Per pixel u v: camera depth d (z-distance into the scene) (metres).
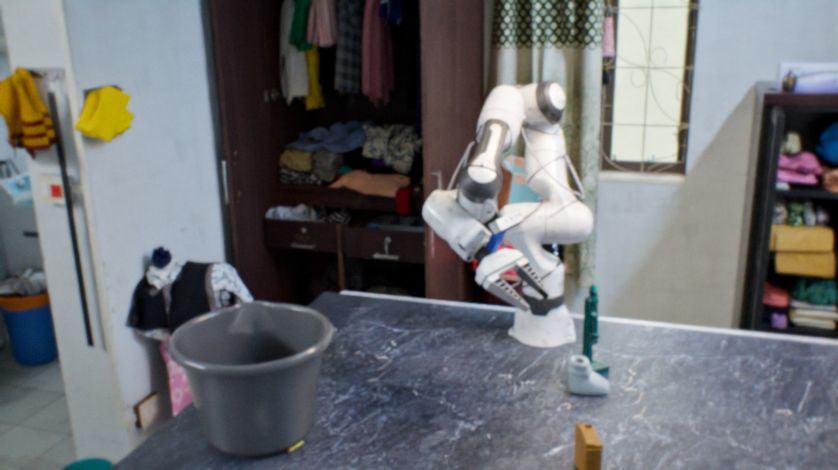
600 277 3.714
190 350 1.731
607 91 3.553
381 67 3.458
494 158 1.856
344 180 3.529
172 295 2.778
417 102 3.358
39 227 2.647
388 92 3.537
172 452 1.686
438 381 1.972
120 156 2.645
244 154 3.267
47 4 2.382
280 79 3.571
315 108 3.929
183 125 2.966
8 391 3.874
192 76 2.997
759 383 1.924
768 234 2.725
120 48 2.606
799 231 3.029
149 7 2.730
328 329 1.691
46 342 4.126
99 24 2.505
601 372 1.977
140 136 2.735
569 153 3.512
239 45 3.176
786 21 3.161
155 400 2.870
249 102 3.292
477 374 2.004
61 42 2.390
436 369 2.036
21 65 2.479
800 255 3.030
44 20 2.402
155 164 2.825
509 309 2.425
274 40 3.493
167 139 2.880
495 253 1.835
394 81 3.754
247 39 3.246
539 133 2.146
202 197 3.119
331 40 3.378
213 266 2.799
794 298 3.189
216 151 3.189
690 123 3.420
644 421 1.765
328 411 1.840
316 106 3.690
